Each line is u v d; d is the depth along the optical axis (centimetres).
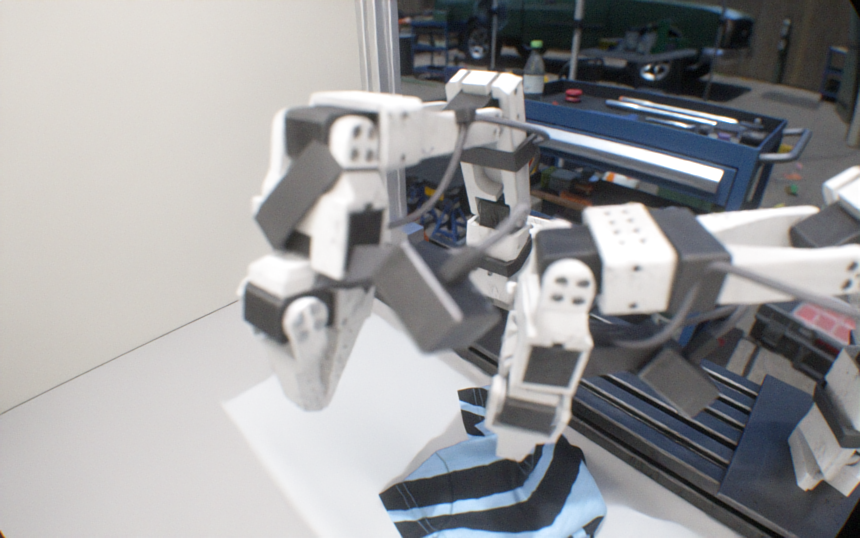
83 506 32.3
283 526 31.9
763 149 90.9
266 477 35.6
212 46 43.5
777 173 306.0
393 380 44.8
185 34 41.2
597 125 111.3
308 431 39.7
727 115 120.0
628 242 18.8
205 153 47.4
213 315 54.8
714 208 123.3
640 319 149.5
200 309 54.0
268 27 46.9
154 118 42.3
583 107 137.0
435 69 668.9
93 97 37.6
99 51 36.4
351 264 19.3
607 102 136.0
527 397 22.9
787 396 34.7
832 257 16.6
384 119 19.6
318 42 51.8
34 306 39.9
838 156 347.6
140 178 43.5
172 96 42.7
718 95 563.3
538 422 23.3
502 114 28.9
